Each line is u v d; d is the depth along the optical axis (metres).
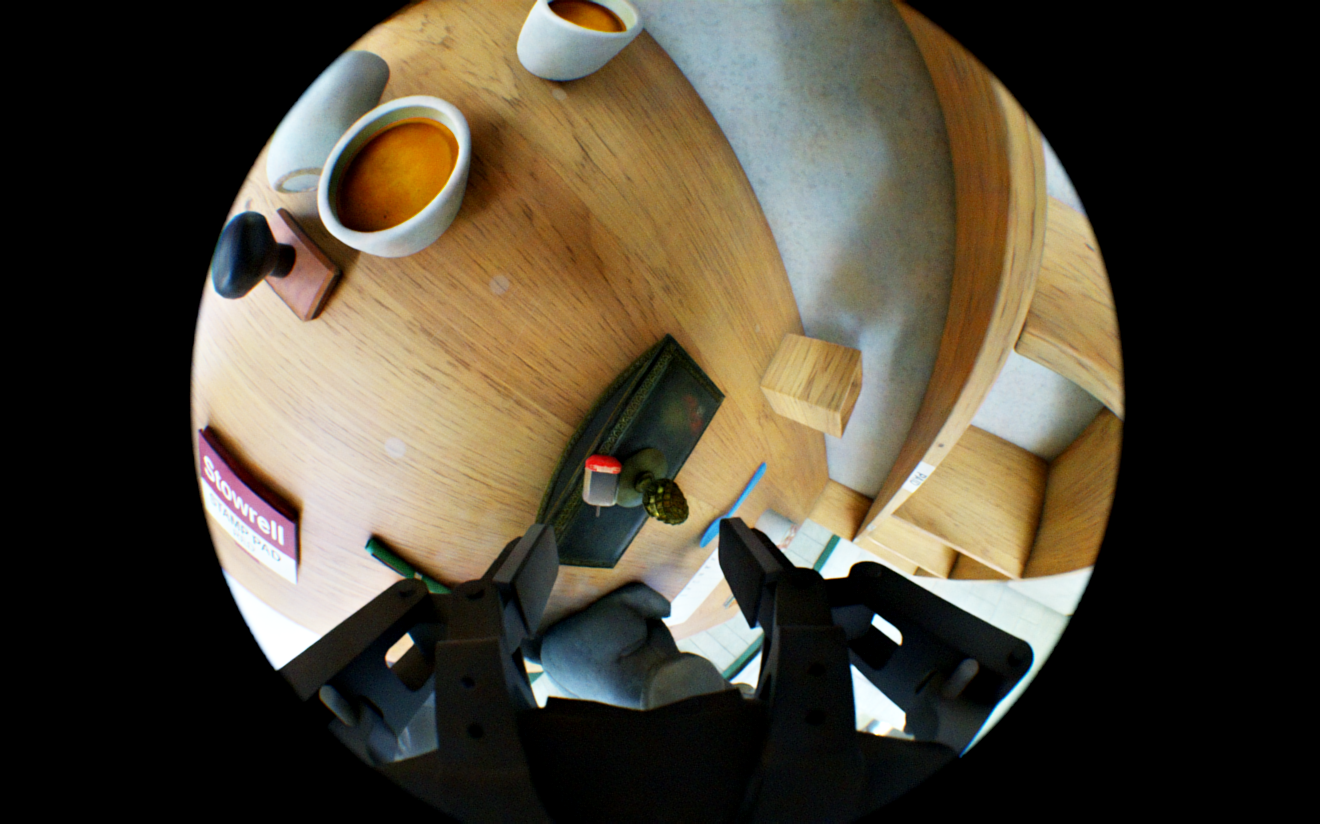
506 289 0.127
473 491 0.145
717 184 0.185
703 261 0.203
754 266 0.244
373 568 0.101
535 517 0.180
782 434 0.404
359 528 0.094
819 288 0.270
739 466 0.343
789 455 0.459
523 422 0.156
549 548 0.083
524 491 0.169
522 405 0.153
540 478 0.174
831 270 0.236
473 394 0.132
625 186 0.144
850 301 0.251
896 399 0.314
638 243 0.165
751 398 0.308
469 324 0.120
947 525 0.187
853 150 0.116
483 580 0.051
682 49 0.099
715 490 0.324
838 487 0.805
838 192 0.158
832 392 0.249
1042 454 0.104
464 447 0.136
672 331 0.206
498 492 0.157
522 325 0.139
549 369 0.157
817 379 0.265
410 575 0.114
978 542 0.146
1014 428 0.144
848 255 0.206
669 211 0.170
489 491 0.153
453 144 0.055
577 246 0.142
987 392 0.058
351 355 0.081
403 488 0.114
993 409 0.167
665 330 0.202
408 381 0.107
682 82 0.127
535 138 0.100
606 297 0.165
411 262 0.090
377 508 0.103
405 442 0.112
